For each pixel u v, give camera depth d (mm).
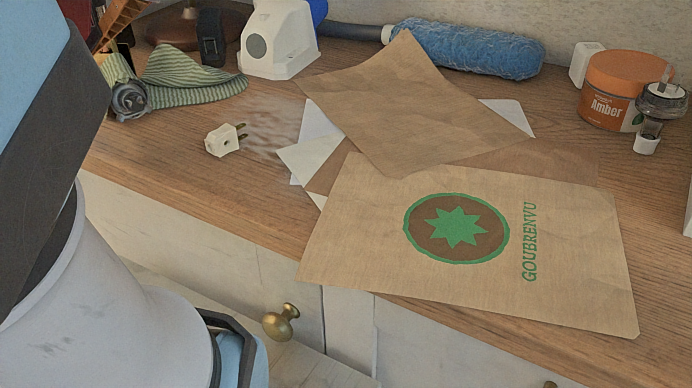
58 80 123
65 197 128
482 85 644
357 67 685
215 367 264
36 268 140
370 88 641
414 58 670
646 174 496
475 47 644
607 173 499
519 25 683
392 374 510
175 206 506
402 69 670
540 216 449
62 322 163
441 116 579
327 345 528
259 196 481
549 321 363
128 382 209
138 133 571
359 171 499
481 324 375
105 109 144
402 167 499
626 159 516
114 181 543
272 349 518
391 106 600
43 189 120
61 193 126
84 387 189
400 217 449
